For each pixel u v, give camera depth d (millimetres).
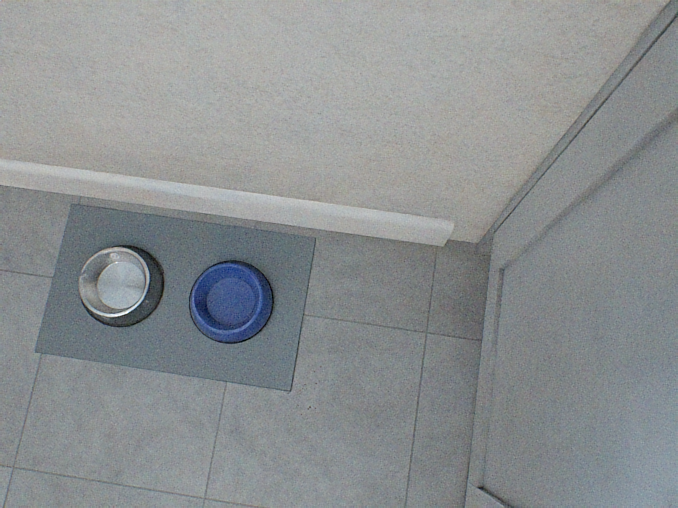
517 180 833
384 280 1146
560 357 606
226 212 1151
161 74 689
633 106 491
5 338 1138
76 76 726
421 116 694
